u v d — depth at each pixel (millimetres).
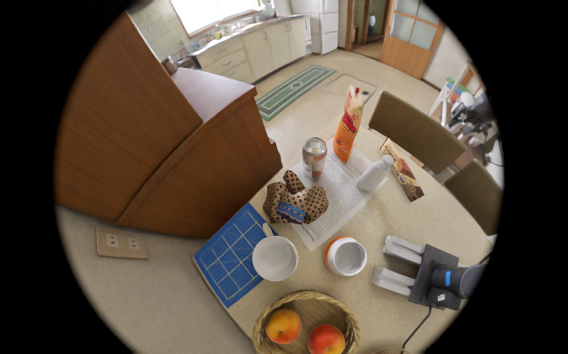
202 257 330
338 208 329
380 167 238
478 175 192
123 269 154
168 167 242
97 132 108
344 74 1801
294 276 280
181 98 192
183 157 266
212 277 302
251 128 362
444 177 519
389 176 333
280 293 267
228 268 308
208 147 301
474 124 157
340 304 183
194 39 1270
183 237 432
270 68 1919
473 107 132
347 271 252
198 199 373
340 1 1408
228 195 471
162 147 217
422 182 300
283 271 253
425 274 174
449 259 164
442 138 276
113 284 113
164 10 725
